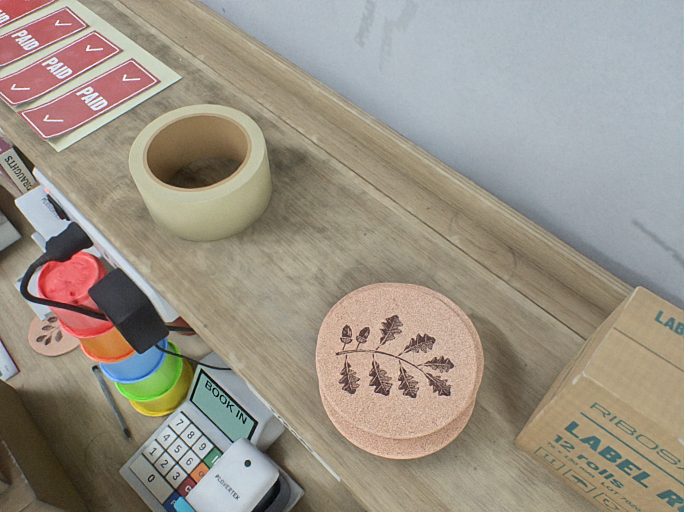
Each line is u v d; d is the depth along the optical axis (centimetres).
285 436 82.0
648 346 25.2
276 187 46.0
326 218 44.2
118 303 43.9
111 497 77.4
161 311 45.0
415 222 44.0
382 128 45.5
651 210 34.5
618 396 23.9
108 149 48.4
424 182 45.4
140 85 52.7
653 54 28.6
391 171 46.9
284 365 37.4
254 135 42.6
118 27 58.0
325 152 48.2
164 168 45.2
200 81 53.3
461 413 33.6
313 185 46.1
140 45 56.3
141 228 43.7
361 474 33.6
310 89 49.1
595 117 33.3
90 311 56.7
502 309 39.7
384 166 47.3
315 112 50.9
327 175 46.7
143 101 51.7
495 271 41.5
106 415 83.8
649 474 26.2
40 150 48.3
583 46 31.1
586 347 29.7
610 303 38.4
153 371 72.8
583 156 35.7
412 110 45.0
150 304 44.9
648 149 32.1
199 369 77.8
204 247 42.7
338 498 77.3
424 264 41.8
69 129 49.3
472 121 40.9
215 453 76.5
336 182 46.3
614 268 39.8
